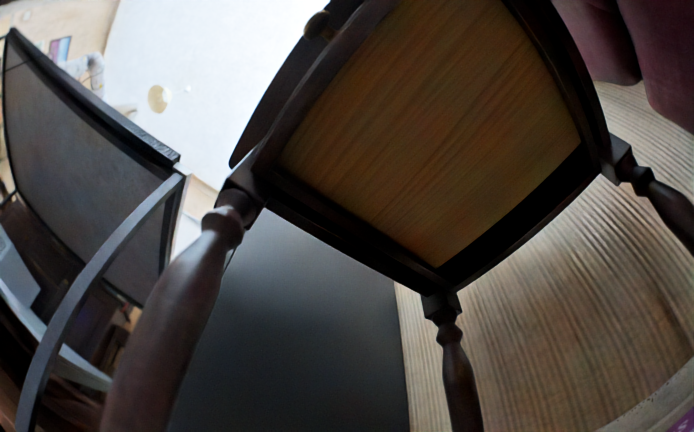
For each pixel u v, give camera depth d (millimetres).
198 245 142
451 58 174
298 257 443
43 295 588
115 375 60
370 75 187
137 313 1436
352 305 449
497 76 178
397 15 155
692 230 60
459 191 255
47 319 541
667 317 94
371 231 269
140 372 67
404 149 228
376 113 208
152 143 510
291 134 200
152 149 507
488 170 238
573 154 242
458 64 176
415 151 229
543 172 235
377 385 347
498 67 173
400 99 199
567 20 192
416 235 293
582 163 224
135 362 69
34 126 364
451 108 201
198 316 113
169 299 103
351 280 497
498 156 227
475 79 183
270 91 247
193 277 121
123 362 67
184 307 107
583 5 137
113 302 1048
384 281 571
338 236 270
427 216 276
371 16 142
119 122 451
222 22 1739
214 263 142
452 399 213
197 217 2566
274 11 1735
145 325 86
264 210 463
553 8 113
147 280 914
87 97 381
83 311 822
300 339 328
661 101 115
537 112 194
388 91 195
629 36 111
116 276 942
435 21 155
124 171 556
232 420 185
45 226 717
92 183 575
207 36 1806
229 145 2579
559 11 191
